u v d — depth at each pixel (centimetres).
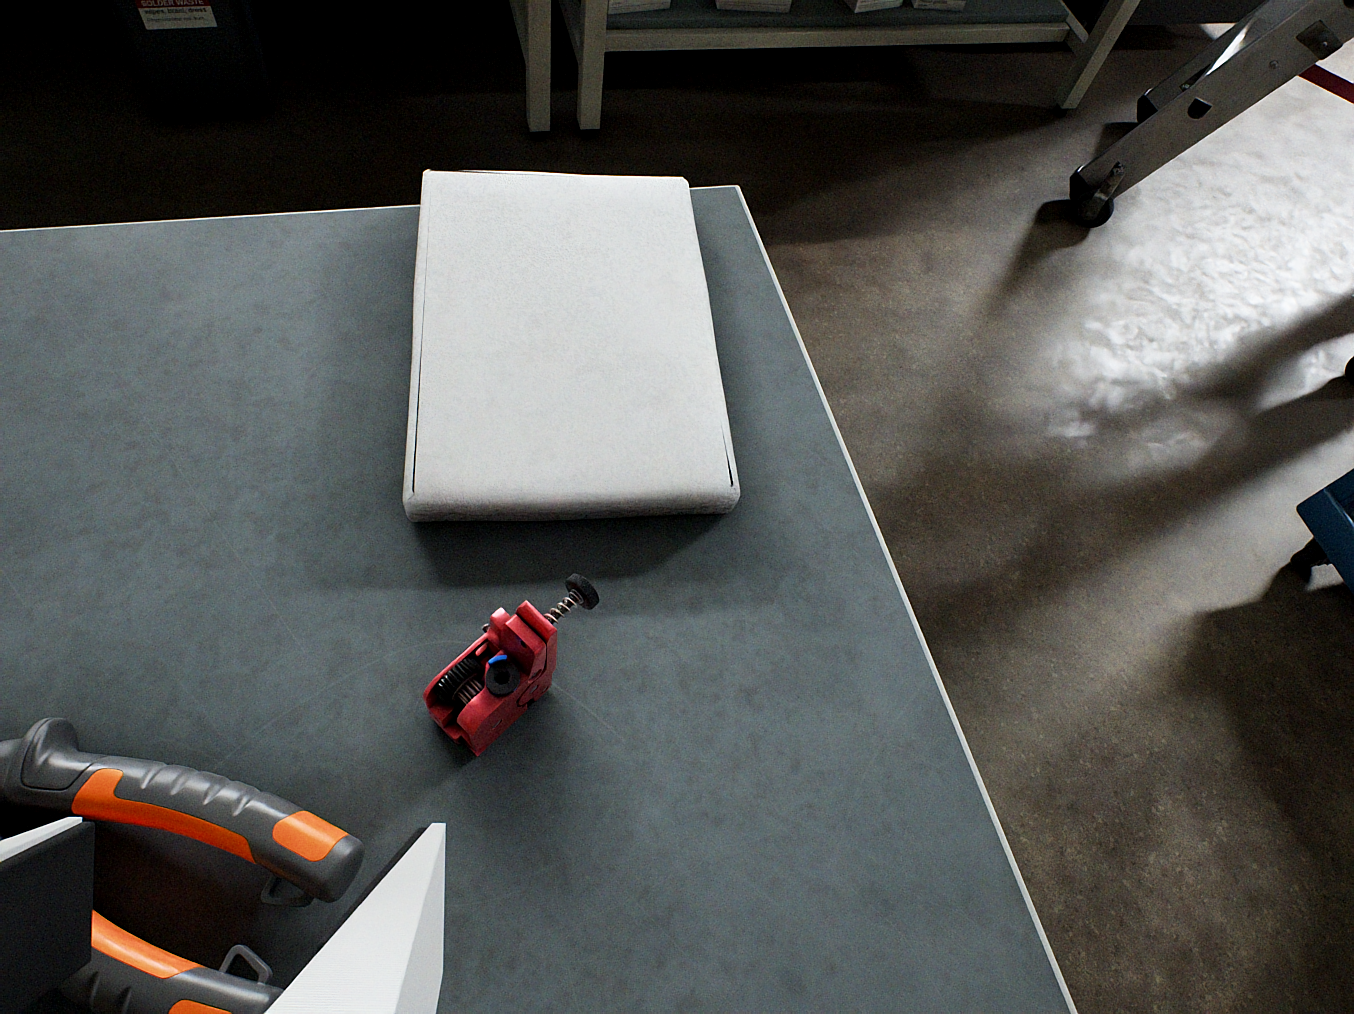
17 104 151.6
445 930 27.1
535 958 27.0
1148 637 126.9
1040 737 116.6
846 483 37.9
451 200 40.8
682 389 36.9
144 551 32.1
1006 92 195.1
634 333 38.1
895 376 146.5
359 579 32.6
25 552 31.5
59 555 31.6
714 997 27.1
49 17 164.5
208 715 29.4
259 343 37.6
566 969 27.0
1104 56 180.2
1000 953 28.9
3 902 9.7
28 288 37.4
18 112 150.6
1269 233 181.3
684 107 176.5
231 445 34.8
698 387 37.0
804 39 170.5
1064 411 147.6
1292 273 175.4
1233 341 162.5
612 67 180.2
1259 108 206.1
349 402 36.6
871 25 173.7
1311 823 115.5
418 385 35.1
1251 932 107.1
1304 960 106.3
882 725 32.5
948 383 147.4
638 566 34.5
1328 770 119.8
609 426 35.4
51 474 33.2
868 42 174.7
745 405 39.4
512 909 27.6
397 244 41.6
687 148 170.0
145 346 36.7
